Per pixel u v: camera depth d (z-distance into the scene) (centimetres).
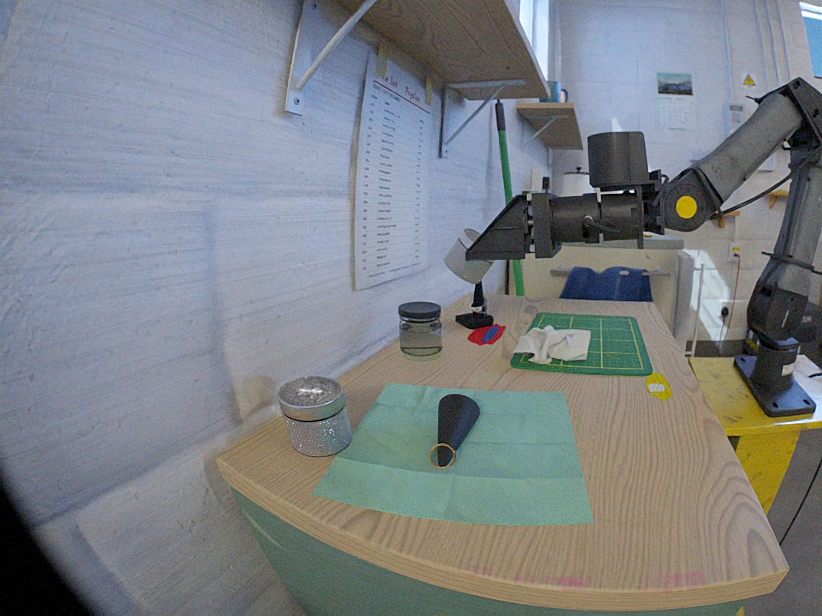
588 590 12.2
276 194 29.1
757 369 43.0
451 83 65.2
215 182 21.7
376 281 45.9
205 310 20.3
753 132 39.8
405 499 18.9
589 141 42.6
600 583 12.6
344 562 15.4
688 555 13.8
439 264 68.1
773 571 10.6
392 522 16.5
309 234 33.8
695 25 218.5
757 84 212.5
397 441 25.6
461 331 54.8
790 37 205.5
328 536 14.9
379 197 46.3
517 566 14.1
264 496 15.9
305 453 21.1
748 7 210.5
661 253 110.3
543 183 161.5
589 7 230.6
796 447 108.9
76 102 8.9
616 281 106.1
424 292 61.8
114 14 10.0
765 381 41.2
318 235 35.3
